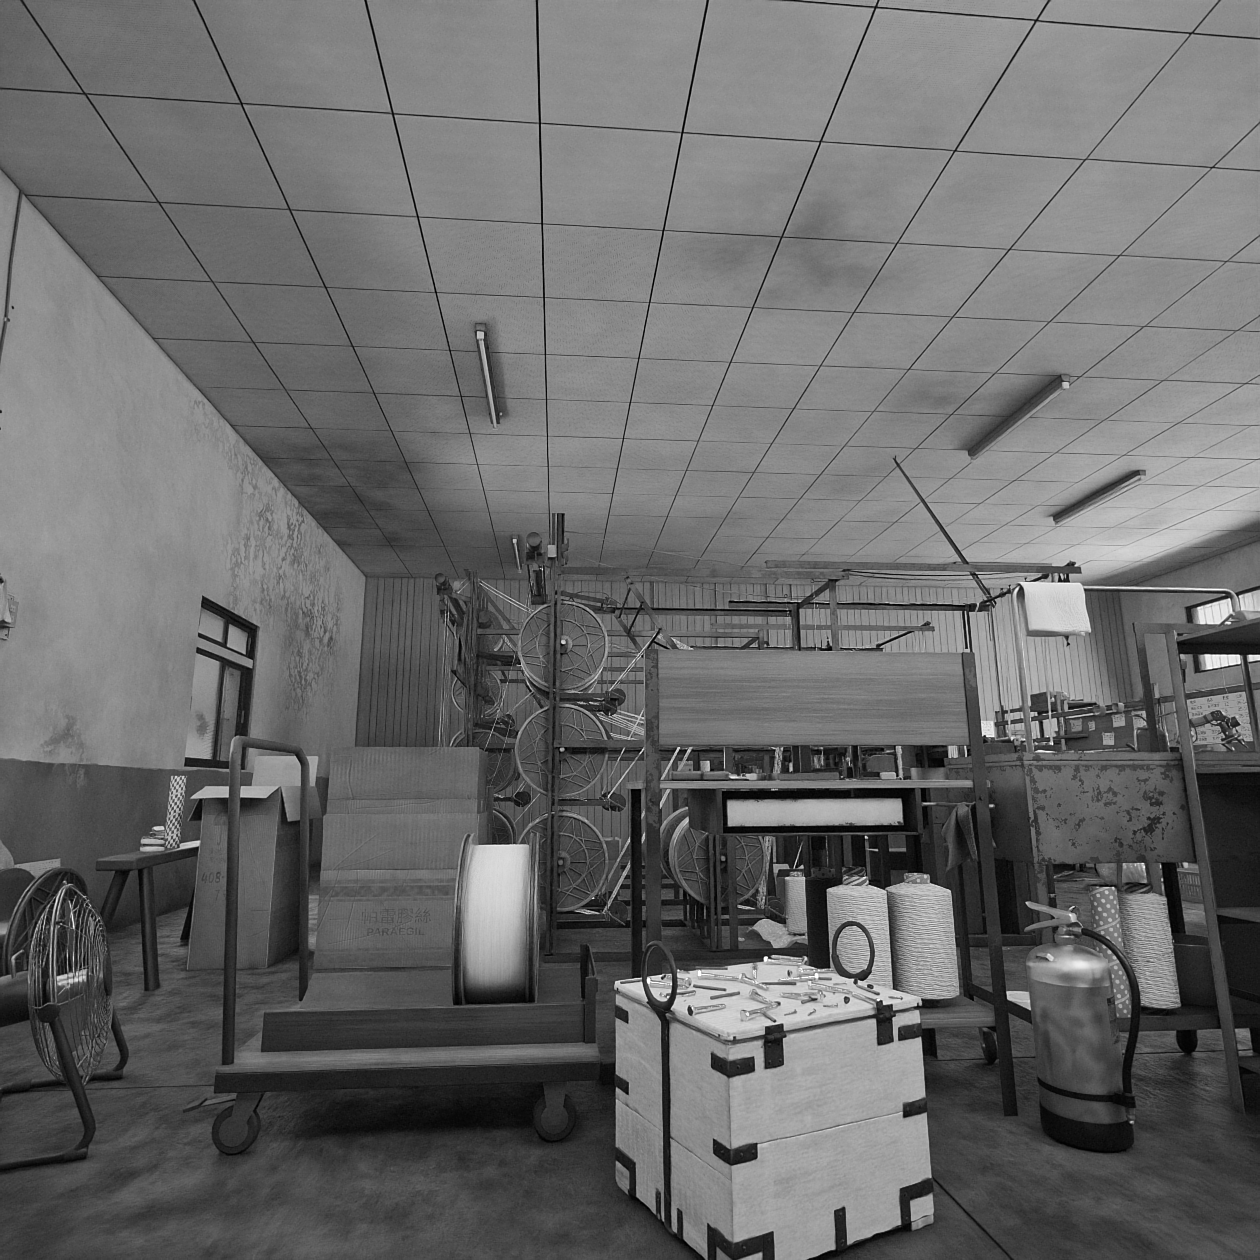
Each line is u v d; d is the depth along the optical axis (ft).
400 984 7.230
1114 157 11.479
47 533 12.778
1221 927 8.130
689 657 6.844
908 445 21.112
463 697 23.655
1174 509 26.071
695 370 17.280
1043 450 21.455
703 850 12.766
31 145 11.178
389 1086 5.753
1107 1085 5.741
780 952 12.233
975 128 10.952
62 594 13.186
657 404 18.807
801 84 10.266
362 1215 4.876
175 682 17.128
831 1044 4.628
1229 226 12.904
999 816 7.279
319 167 11.596
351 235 13.015
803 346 16.350
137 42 9.644
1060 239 13.187
